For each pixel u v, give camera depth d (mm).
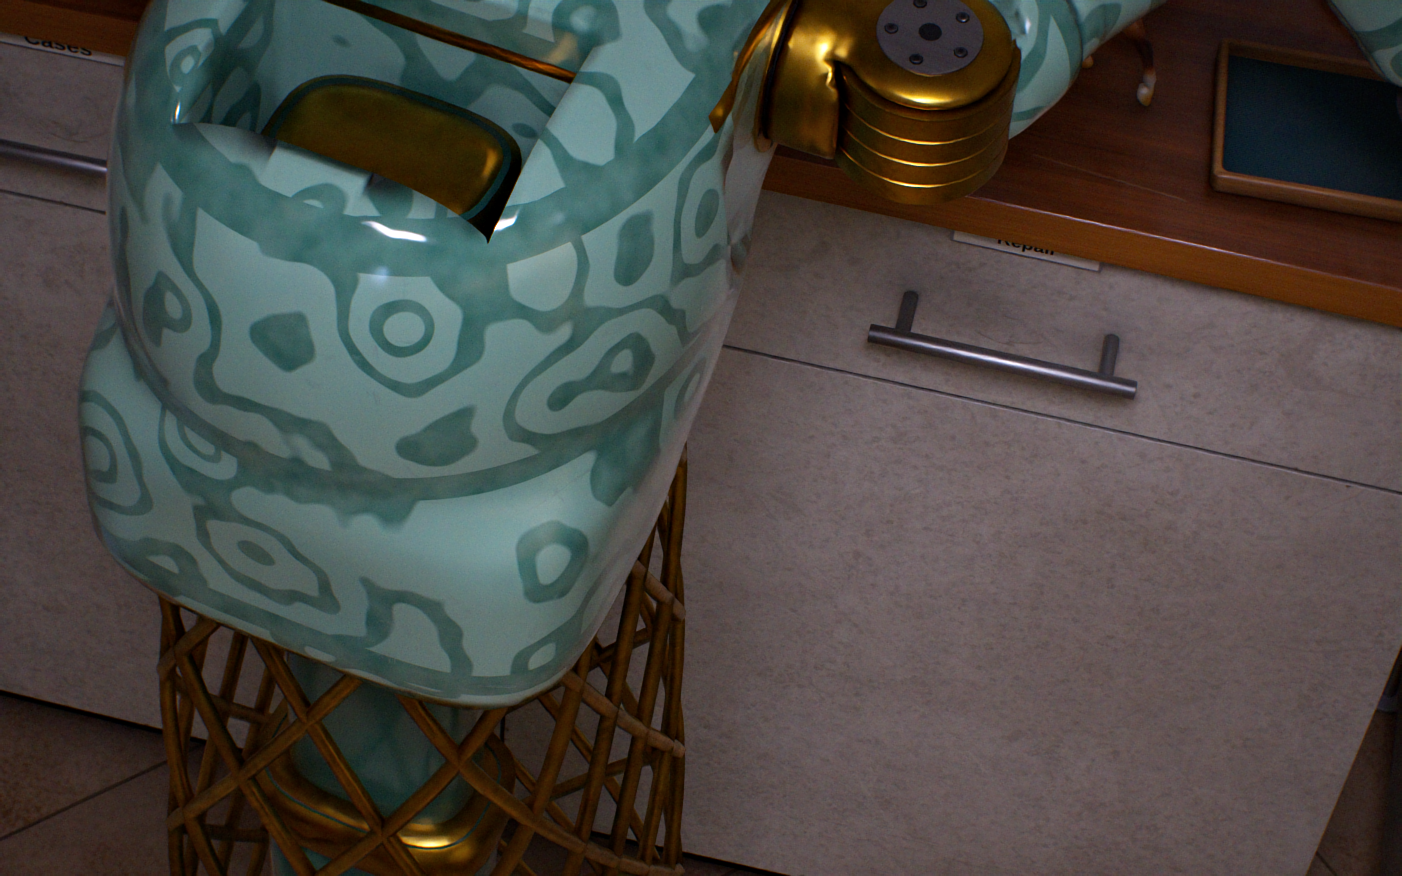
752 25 1377
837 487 2175
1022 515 2156
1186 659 2234
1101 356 2000
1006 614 2238
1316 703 2241
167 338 1332
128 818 2642
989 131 1415
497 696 1442
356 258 1271
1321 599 2156
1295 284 1914
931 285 2010
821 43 1406
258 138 1286
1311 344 1977
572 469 1379
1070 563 2183
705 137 1339
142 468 1402
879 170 1429
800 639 2309
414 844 1670
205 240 1289
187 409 1358
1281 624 2184
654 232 1323
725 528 2233
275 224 1275
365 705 1607
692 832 2525
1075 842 2427
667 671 1791
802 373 2097
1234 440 2057
